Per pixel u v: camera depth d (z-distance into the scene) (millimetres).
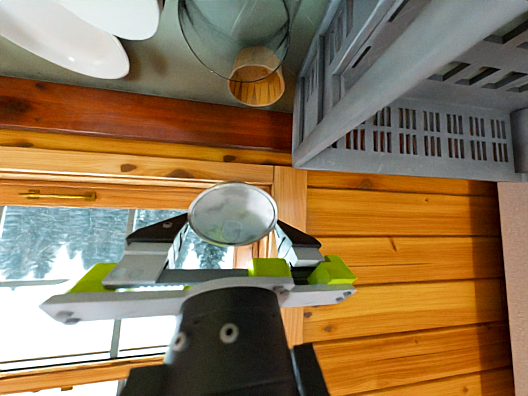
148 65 205
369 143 223
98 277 84
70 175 247
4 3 141
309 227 305
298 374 65
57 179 284
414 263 337
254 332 61
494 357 350
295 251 117
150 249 93
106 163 240
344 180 326
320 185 318
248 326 63
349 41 108
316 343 292
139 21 102
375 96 73
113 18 100
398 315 321
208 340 57
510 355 358
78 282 80
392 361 310
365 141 222
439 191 365
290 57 188
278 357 58
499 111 259
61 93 238
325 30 142
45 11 146
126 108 251
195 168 261
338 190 322
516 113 254
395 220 338
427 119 239
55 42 173
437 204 360
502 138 255
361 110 83
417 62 56
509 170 251
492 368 352
